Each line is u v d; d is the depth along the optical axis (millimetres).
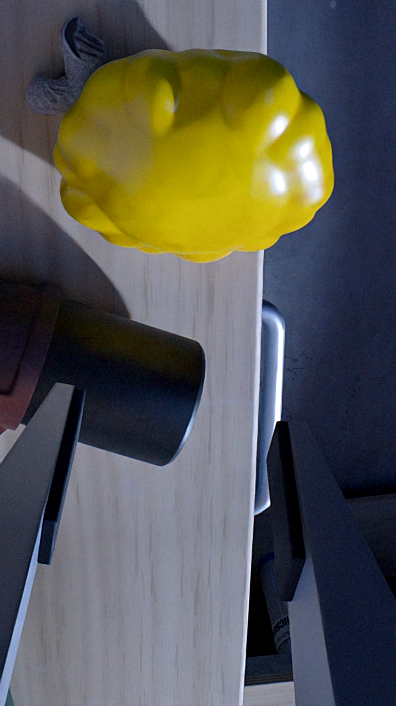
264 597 1353
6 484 113
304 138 244
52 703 358
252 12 293
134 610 346
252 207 253
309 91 1236
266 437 415
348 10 1213
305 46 1222
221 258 288
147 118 240
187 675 356
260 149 243
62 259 309
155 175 246
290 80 241
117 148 248
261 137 240
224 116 239
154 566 341
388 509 1322
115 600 344
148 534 337
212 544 339
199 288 313
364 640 91
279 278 1295
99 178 256
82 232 307
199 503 334
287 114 240
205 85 240
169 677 356
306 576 106
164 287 313
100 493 331
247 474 332
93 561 339
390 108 1245
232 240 265
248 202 251
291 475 125
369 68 1231
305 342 1320
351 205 1274
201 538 338
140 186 250
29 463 119
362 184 1268
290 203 258
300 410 1347
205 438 327
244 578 344
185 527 337
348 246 1288
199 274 312
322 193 261
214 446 328
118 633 349
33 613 345
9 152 300
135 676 355
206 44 295
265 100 237
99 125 249
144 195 251
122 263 310
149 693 358
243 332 318
